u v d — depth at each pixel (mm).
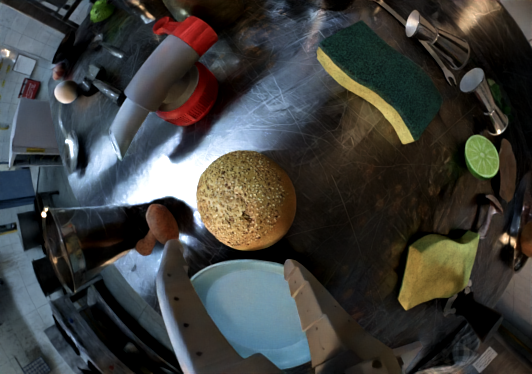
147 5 117
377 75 111
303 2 133
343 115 144
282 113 150
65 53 165
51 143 740
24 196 1255
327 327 62
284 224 133
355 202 149
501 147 105
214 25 135
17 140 369
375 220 148
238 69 150
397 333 153
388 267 149
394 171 142
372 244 150
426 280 118
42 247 944
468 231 124
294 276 92
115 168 175
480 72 76
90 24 168
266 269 154
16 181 1124
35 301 539
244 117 153
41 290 694
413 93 109
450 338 141
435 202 138
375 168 144
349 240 152
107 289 1302
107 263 124
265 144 153
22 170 1351
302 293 83
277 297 158
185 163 163
